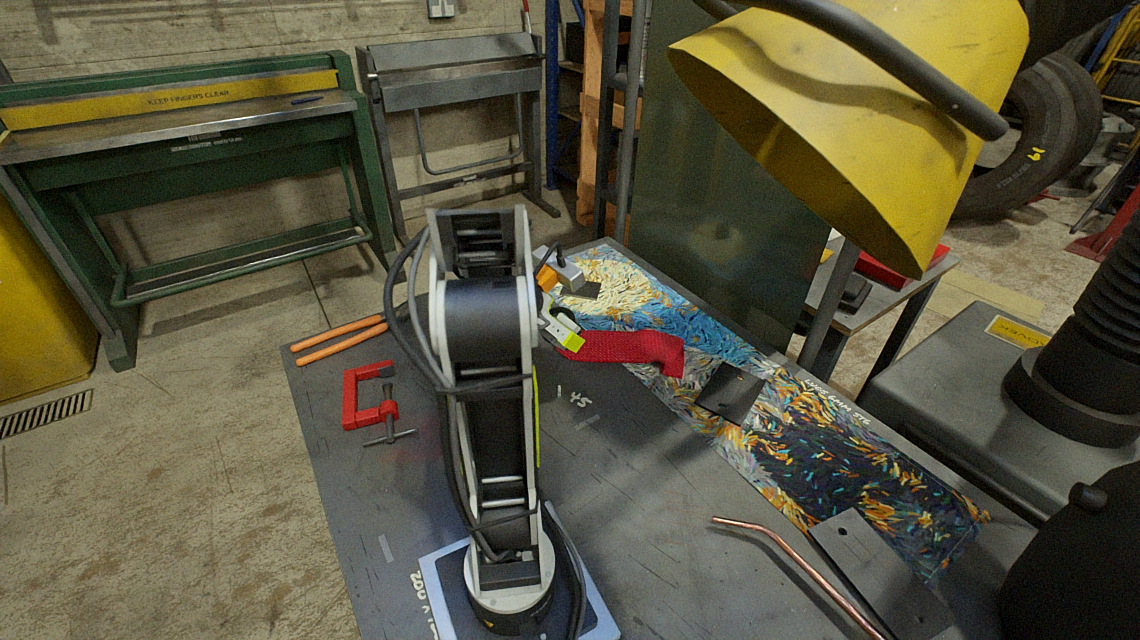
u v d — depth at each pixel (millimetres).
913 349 979
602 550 607
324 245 2190
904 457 720
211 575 1360
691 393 821
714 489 677
